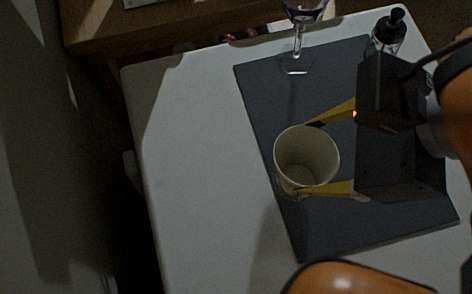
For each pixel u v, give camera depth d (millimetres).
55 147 713
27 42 710
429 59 363
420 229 754
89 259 728
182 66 909
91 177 878
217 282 734
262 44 925
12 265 464
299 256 743
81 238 717
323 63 897
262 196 791
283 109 857
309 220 767
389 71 395
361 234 754
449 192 783
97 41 917
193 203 790
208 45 1647
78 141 856
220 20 956
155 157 829
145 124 858
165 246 761
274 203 785
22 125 600
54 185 661
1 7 630
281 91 873
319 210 773
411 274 728
